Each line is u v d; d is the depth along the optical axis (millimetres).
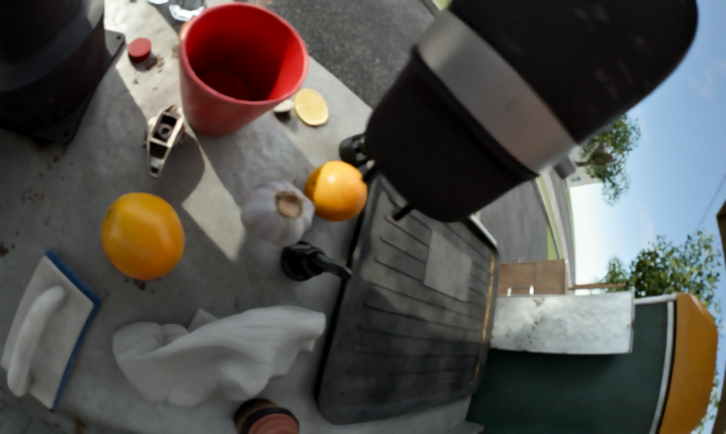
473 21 57
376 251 352
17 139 71
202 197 211
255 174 252
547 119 59
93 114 133
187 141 203
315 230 296
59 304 86
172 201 191
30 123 74
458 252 514
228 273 221
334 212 257
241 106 153
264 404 202
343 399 281
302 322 219
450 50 66
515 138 68
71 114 113
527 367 625
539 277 1516
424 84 87
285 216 191
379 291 347
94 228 137
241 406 198
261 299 240
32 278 76
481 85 63
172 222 149
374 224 355
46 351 71
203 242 208
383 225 368
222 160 228
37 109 71
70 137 115
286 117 283
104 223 116
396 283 373
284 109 266
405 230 398
